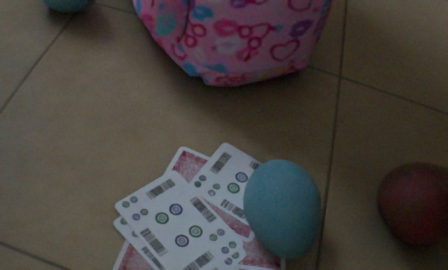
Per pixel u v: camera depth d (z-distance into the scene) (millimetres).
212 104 465
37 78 443
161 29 441
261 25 419
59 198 368
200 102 464
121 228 361
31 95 429
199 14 421
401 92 536
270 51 445
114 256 347
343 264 379
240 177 415
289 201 341
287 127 465
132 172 398
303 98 496
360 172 446
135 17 529
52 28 493
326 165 444
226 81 461
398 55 583
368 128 487
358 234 401
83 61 469
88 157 398
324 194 422
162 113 446
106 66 471
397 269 385
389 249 396
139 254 351
